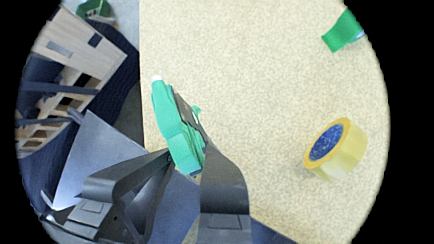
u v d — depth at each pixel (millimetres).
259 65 350
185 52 390
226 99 360
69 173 411
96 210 67
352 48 307
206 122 366
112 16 1600
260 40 353
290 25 341
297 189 316
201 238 54
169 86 125
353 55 306
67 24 556
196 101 375
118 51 849
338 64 313
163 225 343
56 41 566
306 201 310
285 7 345
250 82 352
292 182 319
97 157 392
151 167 101
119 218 74
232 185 64
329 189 302
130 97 1464
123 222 76
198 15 390
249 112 348
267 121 339
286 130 329
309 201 309
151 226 101
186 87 383
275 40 346
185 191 338
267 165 332
